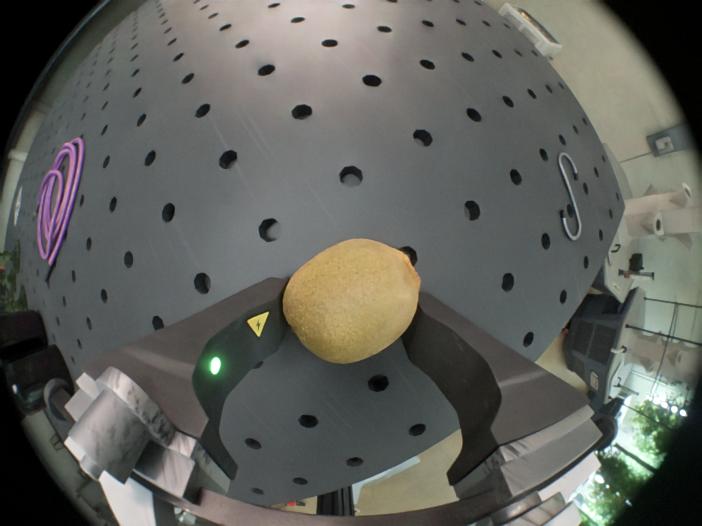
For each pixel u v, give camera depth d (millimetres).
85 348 101
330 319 72
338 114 111
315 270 78
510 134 118
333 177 112
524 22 384
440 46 113
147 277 106
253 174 109
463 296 119
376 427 119
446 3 110
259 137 108
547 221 123
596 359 642
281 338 93
